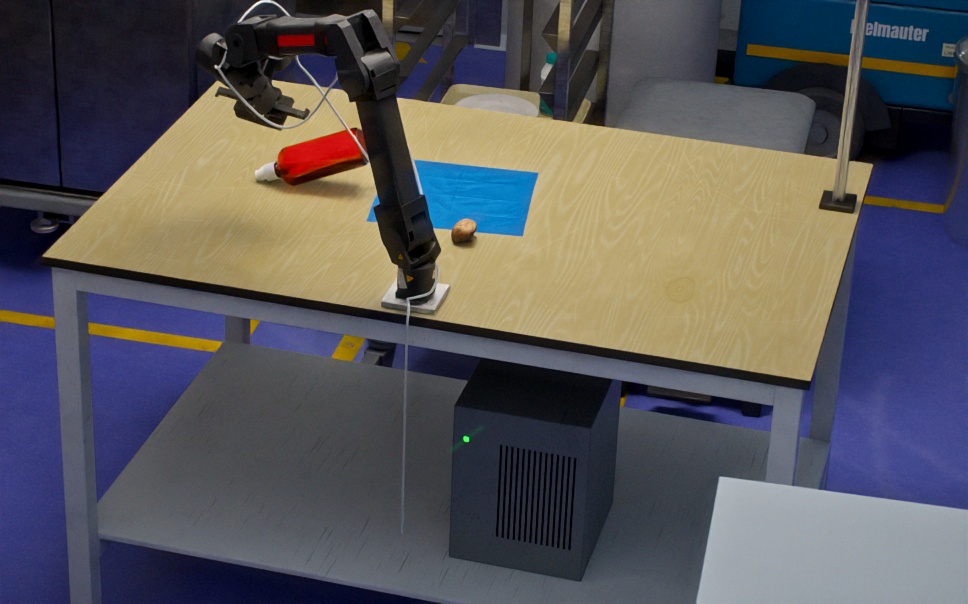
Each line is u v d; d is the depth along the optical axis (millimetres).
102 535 4049
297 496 4173
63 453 3935
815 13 5913
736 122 4762
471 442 3894
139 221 3874
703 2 5172
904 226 5804
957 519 2797
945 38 5864
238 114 3828
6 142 5196
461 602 3900
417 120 4294
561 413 3858
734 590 2647
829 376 4345
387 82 3530
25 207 5240
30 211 5715
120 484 4190
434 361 5106
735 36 6628
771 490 2841
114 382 4978
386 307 3629
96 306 5284
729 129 4728
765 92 4915
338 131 4237
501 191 4026
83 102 5101
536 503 3913
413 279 3607
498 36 6786
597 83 5076
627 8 5087
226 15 5207
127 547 4420
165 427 4372
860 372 5127
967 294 5482
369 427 4397
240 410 4437
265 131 4226
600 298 3681
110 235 3824
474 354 3619
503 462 3894
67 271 3761
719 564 2693
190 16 4963
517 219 3928
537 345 3568
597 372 3572
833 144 6005
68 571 4343
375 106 3525
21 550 4400
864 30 3859
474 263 3776
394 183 3559
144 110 5075
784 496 2830
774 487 2847
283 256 3776
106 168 5166
